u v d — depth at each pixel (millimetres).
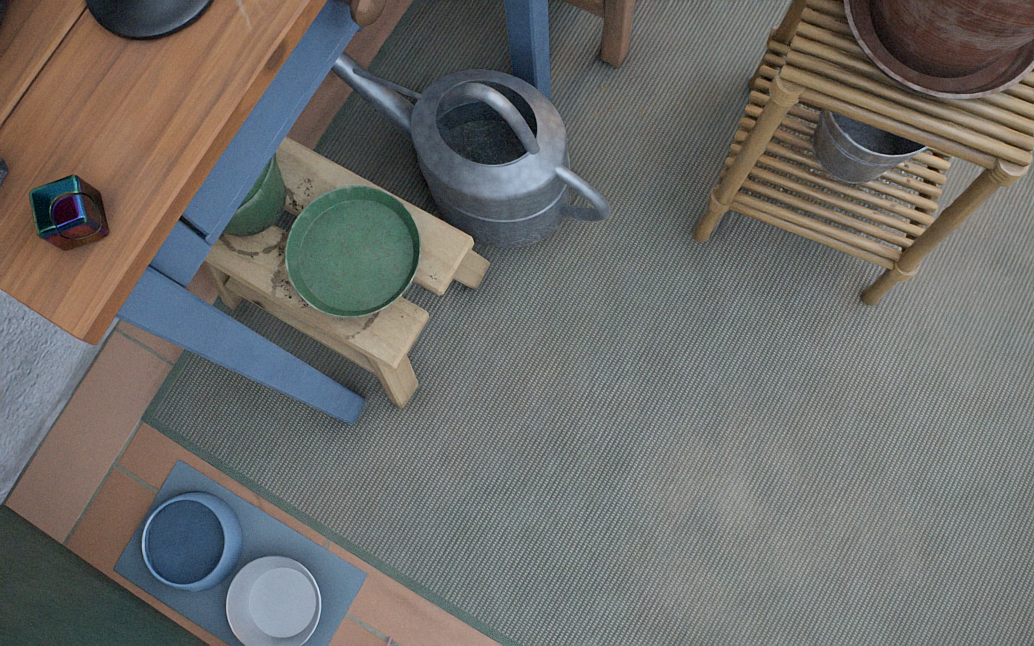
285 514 1258
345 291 1061
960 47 757
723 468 1237
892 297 1274
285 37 565
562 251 1312
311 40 650
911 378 1249
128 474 1281
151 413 1292
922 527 1206
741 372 1263
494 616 1211
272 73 573
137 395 1304
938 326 1262
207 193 629
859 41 825
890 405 1243
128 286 546
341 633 1220
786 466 1233
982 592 1184
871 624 1184
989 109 833
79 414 1302
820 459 1232
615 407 1262
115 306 544
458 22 1398
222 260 1081
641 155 1337
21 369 1169
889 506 1214
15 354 1145
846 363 1258
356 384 1287
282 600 1225
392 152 1358
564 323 1290
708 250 1302
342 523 1247
